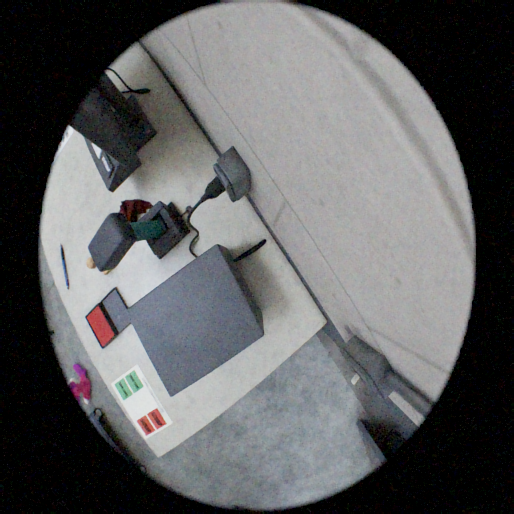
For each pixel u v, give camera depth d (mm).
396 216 108
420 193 84
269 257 572
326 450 1474
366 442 1302
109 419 1473
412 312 145
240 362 563
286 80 122
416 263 113
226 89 222
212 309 404
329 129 117
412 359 188
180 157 581
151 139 583
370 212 129
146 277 570
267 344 565
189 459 1467
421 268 111
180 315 403
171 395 398
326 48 81
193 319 403
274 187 290
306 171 176
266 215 477
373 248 150
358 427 1419
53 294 1506
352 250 185
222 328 403
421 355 165
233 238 574
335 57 81
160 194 577
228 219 576
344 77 84
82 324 564
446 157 62
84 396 1413
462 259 78
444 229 81
